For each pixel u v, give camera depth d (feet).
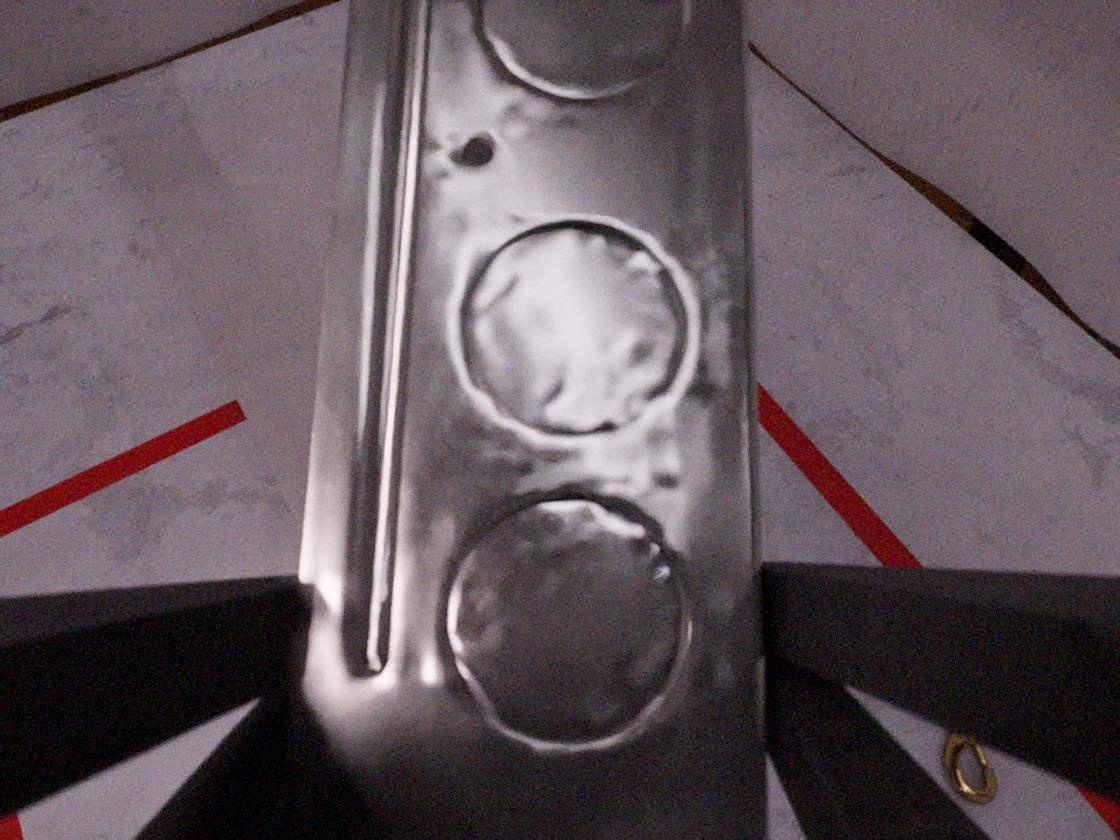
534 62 0.348
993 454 1.708
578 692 0.298
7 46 2.253
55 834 1.393
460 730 0.290
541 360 0.322
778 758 0.313
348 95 0.336
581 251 0.332
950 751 1.398
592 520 0.311
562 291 0.328
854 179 2.123
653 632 0.304
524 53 0.349
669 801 0.289
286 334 1.917
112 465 1.753
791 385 1.809
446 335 0.318
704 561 0.307
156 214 2.127
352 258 0.322
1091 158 1.721
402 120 0.338
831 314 1.904
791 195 2.100
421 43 0.345
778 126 2.233
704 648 0.301
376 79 0.338
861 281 1.951
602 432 0.318
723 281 0.330
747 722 0.296
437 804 0.284
